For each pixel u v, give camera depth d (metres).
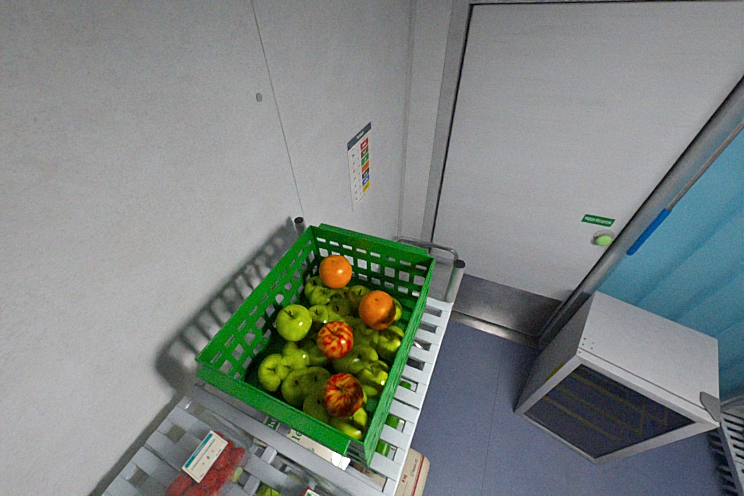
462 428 1.880
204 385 0.616
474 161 1.552
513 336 2.299
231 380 0.439
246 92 0.579
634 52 1.045
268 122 0.654
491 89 1.304
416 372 0.603
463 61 1.281
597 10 1.016
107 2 0.358
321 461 0.505
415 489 1.429
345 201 1.134
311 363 0.587
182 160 0.499
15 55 0.305
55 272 0.385
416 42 1.262
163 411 0.612
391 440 0.521
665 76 1.052
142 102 0.422
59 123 0.350
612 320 1.411
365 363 0.560
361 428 0.488
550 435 1.812
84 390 0.459
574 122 1.256
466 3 1.107
